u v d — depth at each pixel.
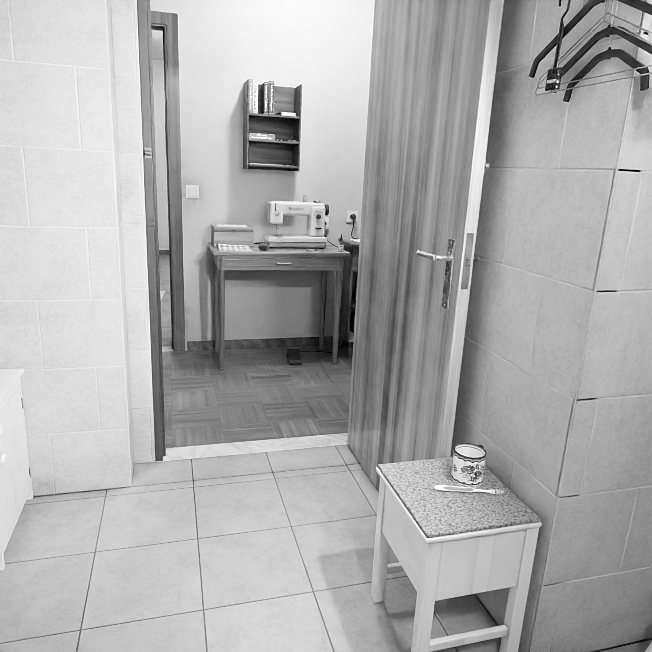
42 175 1.819
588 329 1.220
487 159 1.585
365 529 2.002
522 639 1.487
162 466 2.353
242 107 3.515
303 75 3.562
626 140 1.117
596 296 1.202
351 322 4.002
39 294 1.914
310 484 2.273
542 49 1.342
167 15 3.261
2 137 1.760
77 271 1.928
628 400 1.309
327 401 3.106
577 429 1.290
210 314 3.817
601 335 1.234
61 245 1.891
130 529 1.939
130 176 2.057
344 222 3.900
